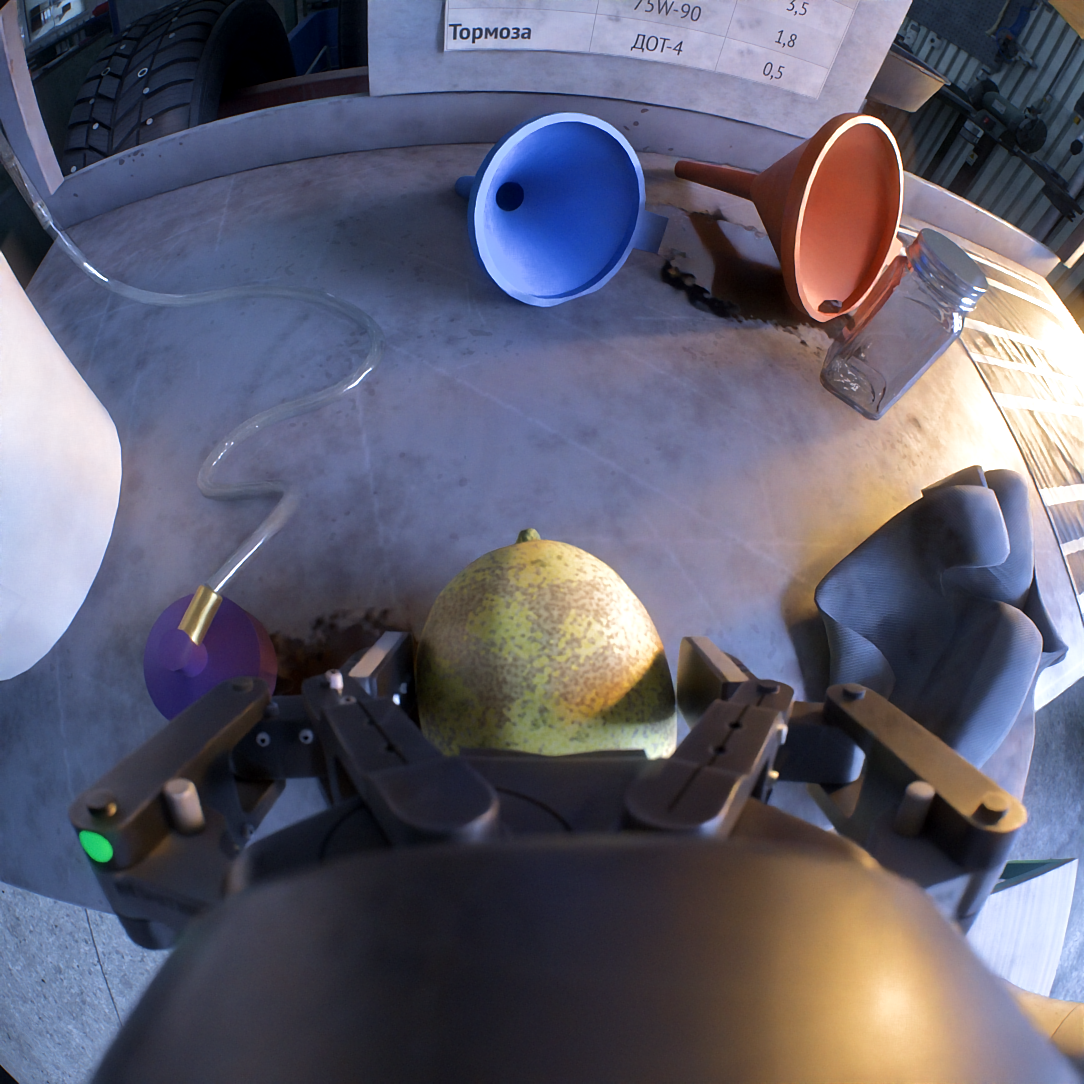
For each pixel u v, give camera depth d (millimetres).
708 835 52
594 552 219
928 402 296
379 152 326
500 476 227
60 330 228
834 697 99
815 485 250
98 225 272
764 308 300
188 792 59
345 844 56
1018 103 1312
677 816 53
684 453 245
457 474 224
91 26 1051
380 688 114
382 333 250
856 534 243
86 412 165
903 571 229
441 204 301
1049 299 465
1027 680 171
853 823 82
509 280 257
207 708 84
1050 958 294
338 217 286
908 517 220
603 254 280
